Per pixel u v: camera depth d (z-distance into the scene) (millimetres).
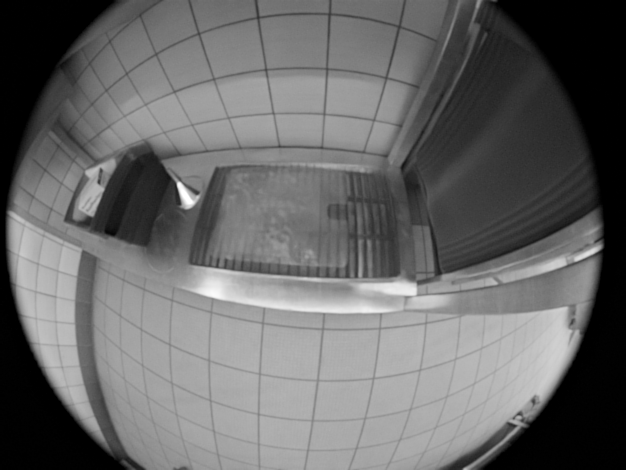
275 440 353
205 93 372
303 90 387
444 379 412
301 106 440
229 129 522
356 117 457
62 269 314
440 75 204
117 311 521
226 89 372
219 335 526
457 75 198
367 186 490
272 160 530
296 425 389
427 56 215
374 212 461
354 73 320
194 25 163
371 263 414
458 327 493
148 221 432
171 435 283
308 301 388
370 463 260
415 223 661
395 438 319
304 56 289
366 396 431
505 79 94
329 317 551
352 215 459
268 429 378
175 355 481
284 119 489
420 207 687
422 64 241
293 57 293
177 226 460
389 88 339
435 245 408
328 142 570
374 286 394
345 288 396
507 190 178
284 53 282
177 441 271
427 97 269
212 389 439
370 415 393
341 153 536
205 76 318
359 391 442
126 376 387
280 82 364
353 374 471
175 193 462
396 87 330
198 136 541
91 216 375
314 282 403
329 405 425
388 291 388
